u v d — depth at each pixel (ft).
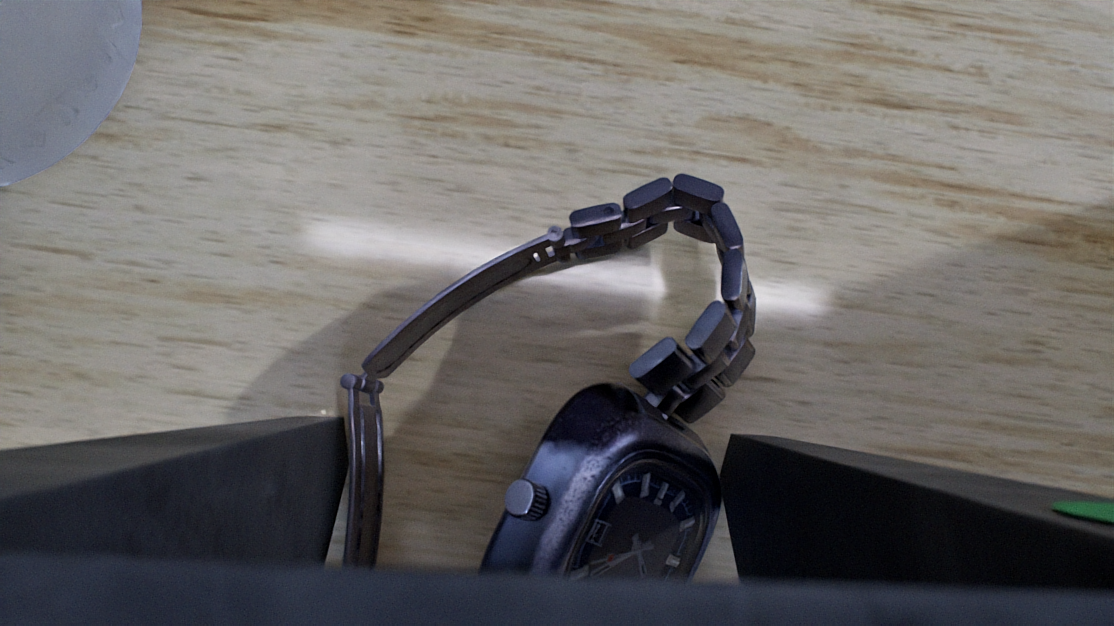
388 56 0.463
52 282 0.439
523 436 0.442
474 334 0.447
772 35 0.475
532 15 0.470
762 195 0.464
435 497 0.436
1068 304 0.466
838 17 0.479
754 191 0.464
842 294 0.460
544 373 0.447
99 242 0.443
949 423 0.454
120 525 0.180
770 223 0.462
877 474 0.243
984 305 0.463
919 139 0.473
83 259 0.442
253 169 0.452
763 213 0.463
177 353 0.438
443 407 0.442
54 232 0.443
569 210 0.458
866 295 0.460
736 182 0.464
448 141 0.459
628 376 0.449
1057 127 0.478
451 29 0.466
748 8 0.477
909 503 0.223
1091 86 0.482
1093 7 0.488
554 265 0.454
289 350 0.441
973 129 0.475
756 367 0.453
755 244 0.461
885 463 0.282
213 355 0.439
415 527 0.434
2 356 0.434
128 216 0.445
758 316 0.456
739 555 0.387
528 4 0.470
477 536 0.435
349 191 0.453
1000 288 0.465
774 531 0.337
